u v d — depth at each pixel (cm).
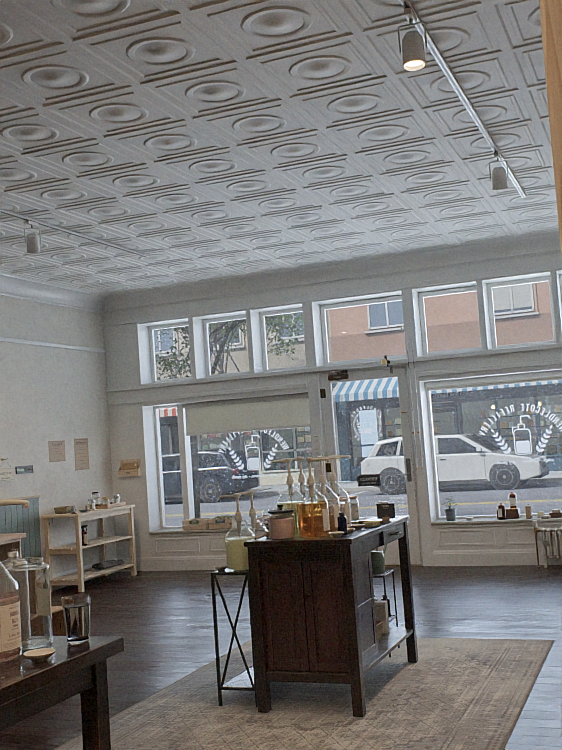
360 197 749.3
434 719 461.9
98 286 1066.0
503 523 958.6
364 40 452.9
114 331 1141.5
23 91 487.3
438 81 513.1
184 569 1091.0
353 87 514.4
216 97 514.0
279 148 609.5
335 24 434.1
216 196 714.8
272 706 503.4
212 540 1081.2
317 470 1034.7
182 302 1106.3
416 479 995.2
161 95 506.5
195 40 441.8
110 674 604.5
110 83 485.9
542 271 955.7
